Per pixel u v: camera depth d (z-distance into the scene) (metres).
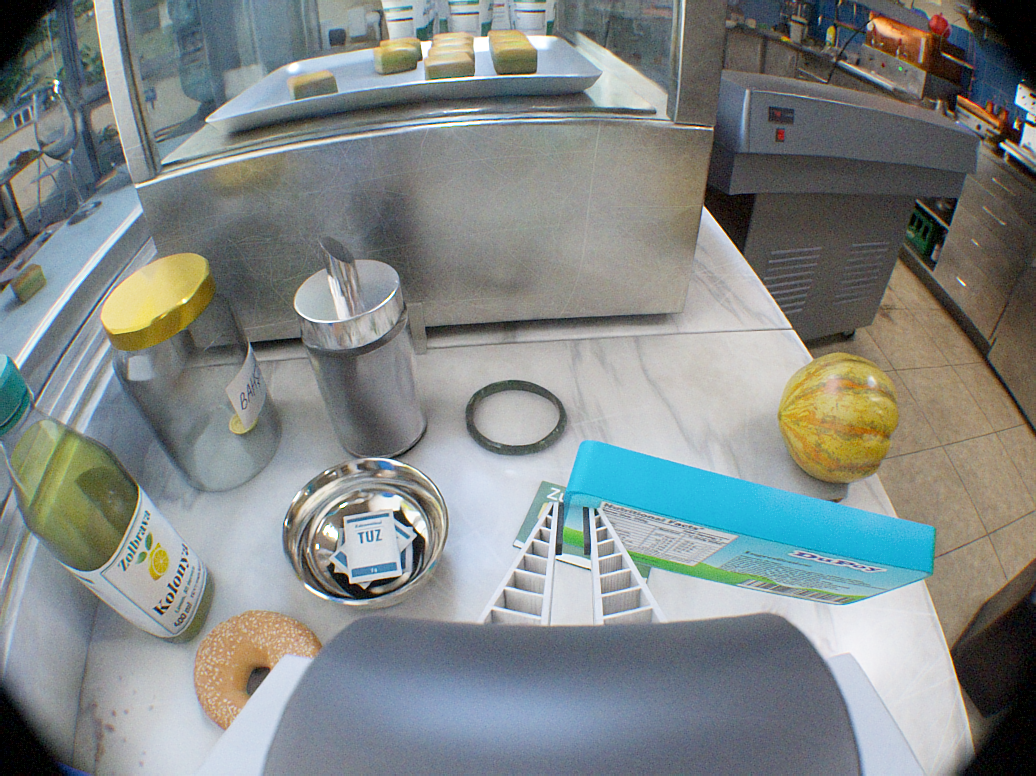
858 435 0.291
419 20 0.569
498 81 0.370
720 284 0.532
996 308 1.634
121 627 0.265
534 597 0.121
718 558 0.189
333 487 0.326
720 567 0.199
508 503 0.351
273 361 0.459
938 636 0.243
